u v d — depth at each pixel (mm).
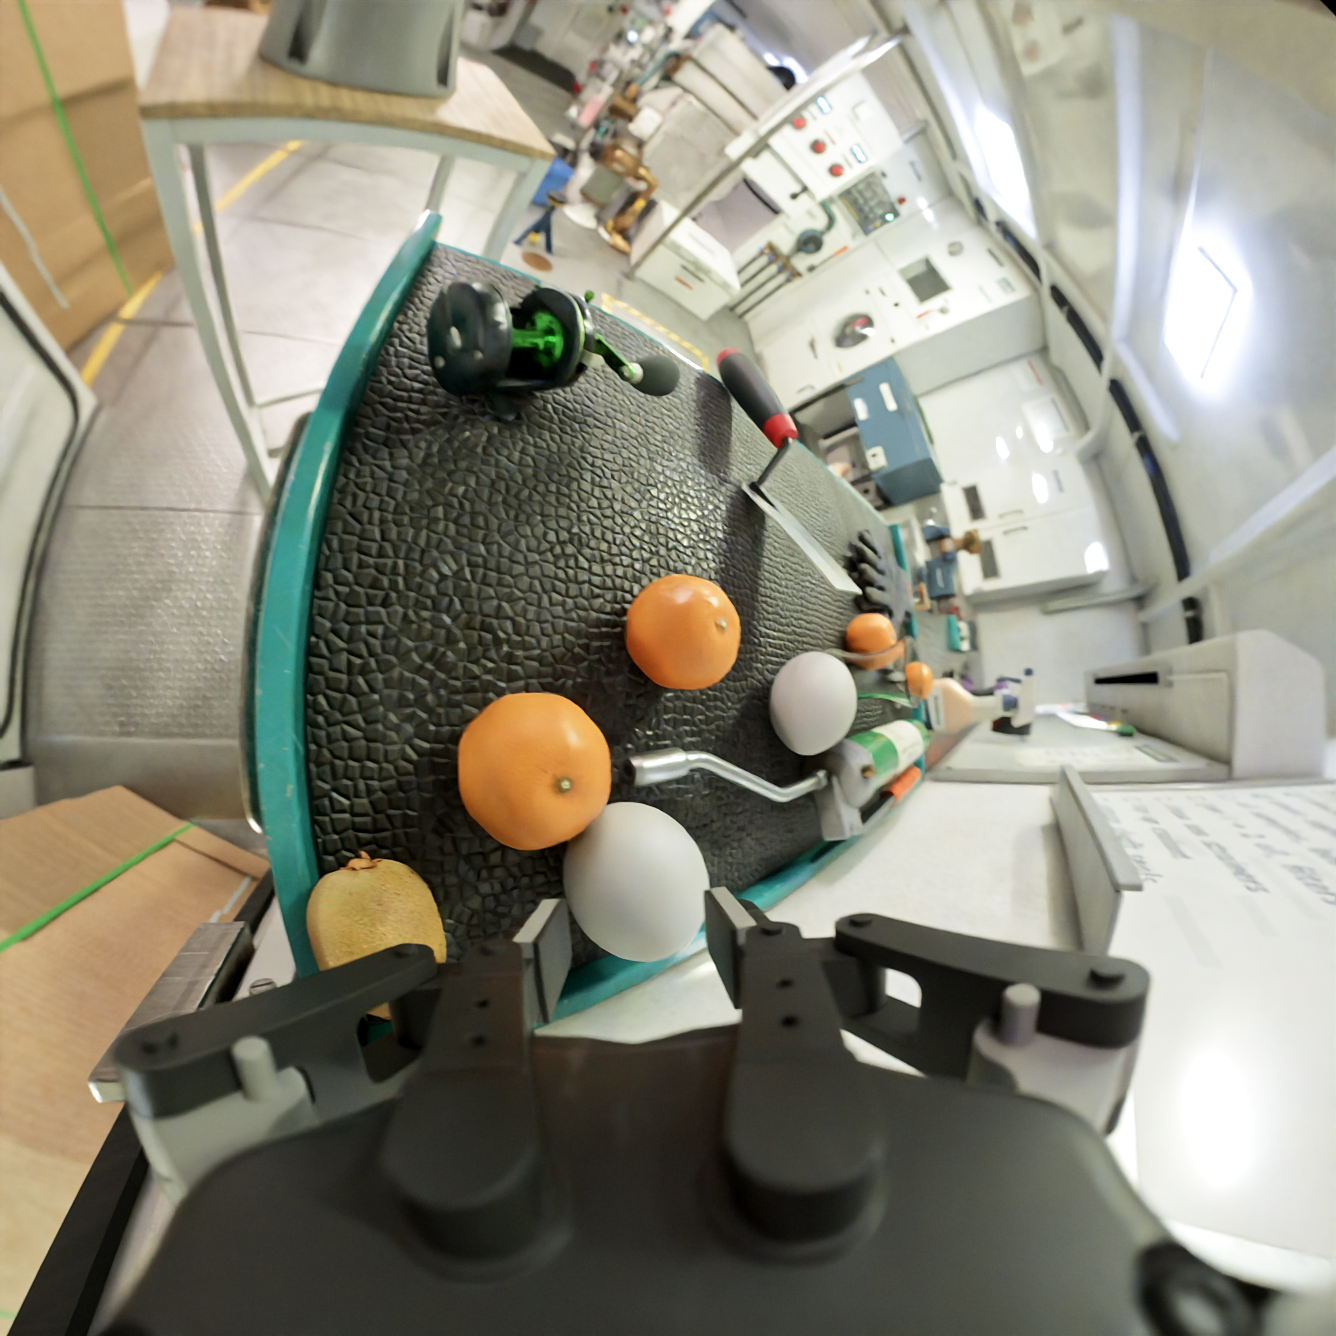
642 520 215
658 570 219
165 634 492
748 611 272
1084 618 1261
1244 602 311
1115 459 902
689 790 220
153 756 451
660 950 128
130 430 350
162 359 361
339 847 108
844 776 259
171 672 502
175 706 506
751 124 929
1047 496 1201
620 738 193
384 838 119
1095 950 85
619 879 126
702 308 1899
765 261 1805
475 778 112
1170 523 583
